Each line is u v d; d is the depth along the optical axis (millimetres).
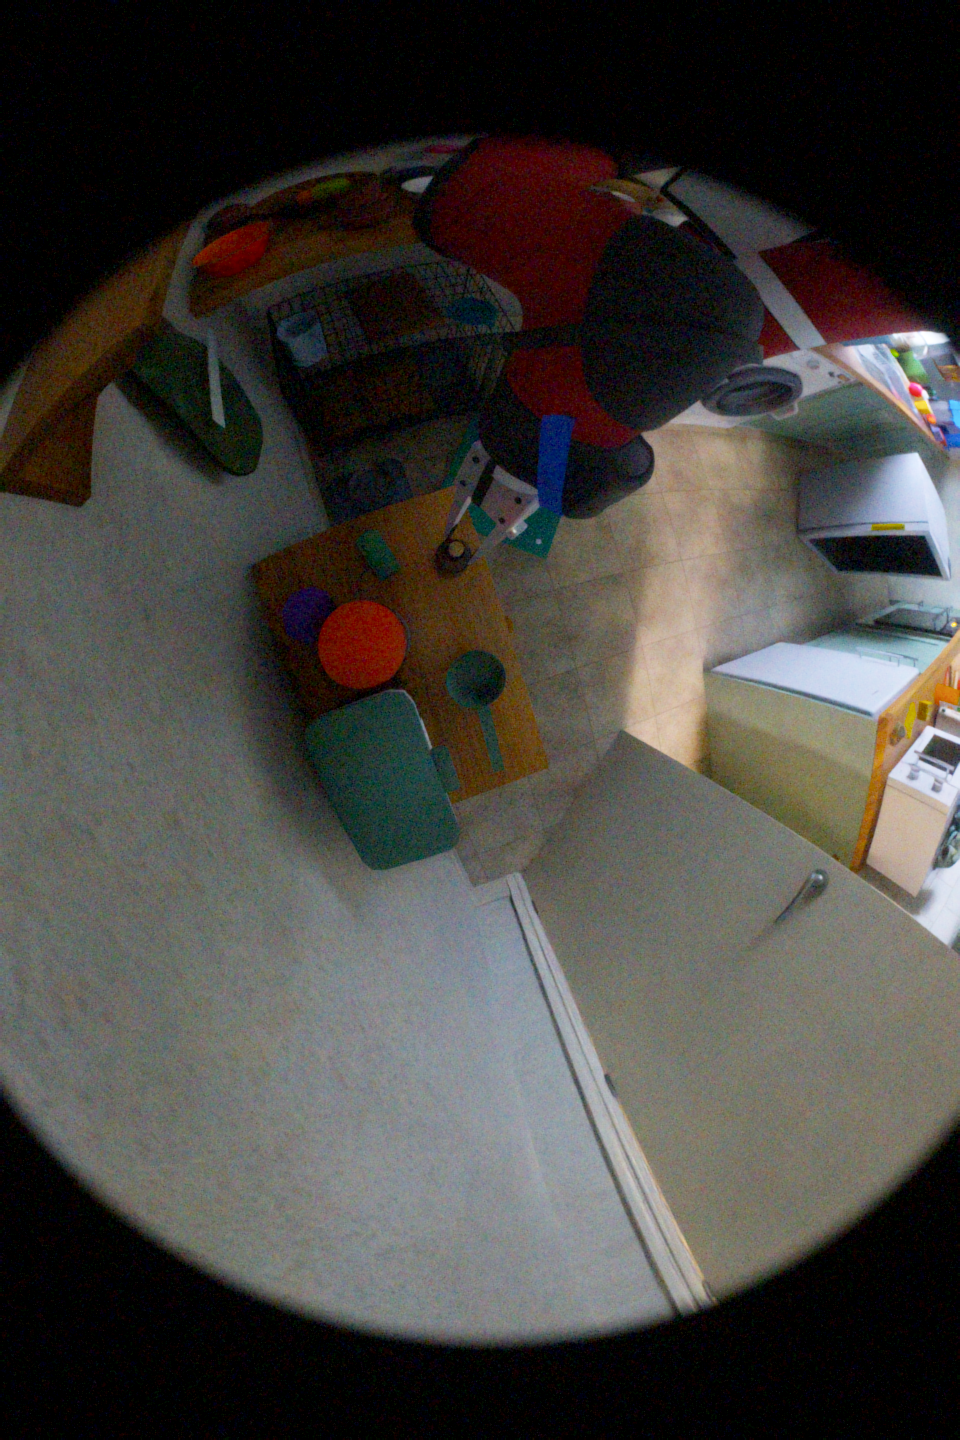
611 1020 792
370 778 355
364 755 347
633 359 85
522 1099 677
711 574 1357
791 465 1239
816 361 379
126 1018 83
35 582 81
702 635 1432
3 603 57
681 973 713
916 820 562
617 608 1336
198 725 252
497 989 1067
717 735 1521
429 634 455
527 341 101
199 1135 69
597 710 1443
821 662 1096
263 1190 67
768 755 1208
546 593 1277
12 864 54
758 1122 307
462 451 1057
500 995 1041
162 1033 99
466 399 989
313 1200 86
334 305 515
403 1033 375
